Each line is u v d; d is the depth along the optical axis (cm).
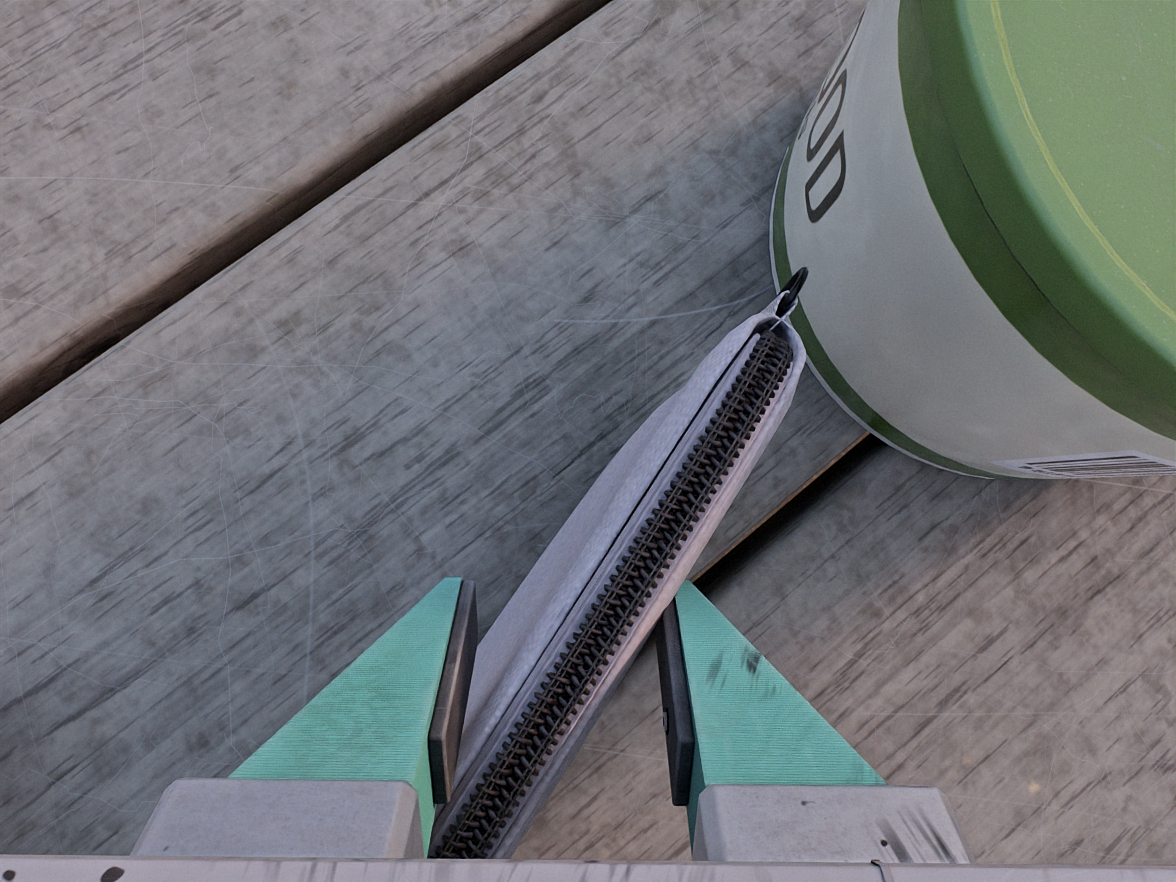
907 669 22.2
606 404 22.2
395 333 21.8
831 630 22.1
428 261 22.1
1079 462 17.3
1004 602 22.7
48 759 19.8
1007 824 22.0
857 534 22.5
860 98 16.0
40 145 21.5
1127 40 11.9
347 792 8.8
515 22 23.2
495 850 10.9
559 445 21.9
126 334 22.7
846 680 22.0
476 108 22.8
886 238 15.9
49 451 20.6
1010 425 16.8
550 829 20.8
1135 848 22.3
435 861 7.0
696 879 6.8
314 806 8.6
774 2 24.0
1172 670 22.9
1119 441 15.0
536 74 23.0
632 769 21.2
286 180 22.1
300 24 22.5
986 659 22.4
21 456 20.6
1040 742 22.3
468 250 22.3
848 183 16.9
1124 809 22.3
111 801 19.9
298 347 21.5
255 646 20.6
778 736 9.9
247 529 20.9
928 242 14.6
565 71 23.1
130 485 20.7
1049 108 11.7
